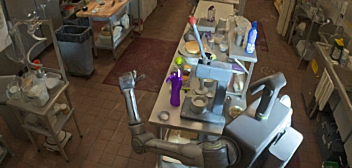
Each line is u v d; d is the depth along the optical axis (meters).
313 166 2.329
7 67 2.944
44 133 2.010
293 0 4.008
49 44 3.962
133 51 4.051
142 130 1.203
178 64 2.184
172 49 4.141
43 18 3.549
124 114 2.910
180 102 1.790
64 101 3.034
